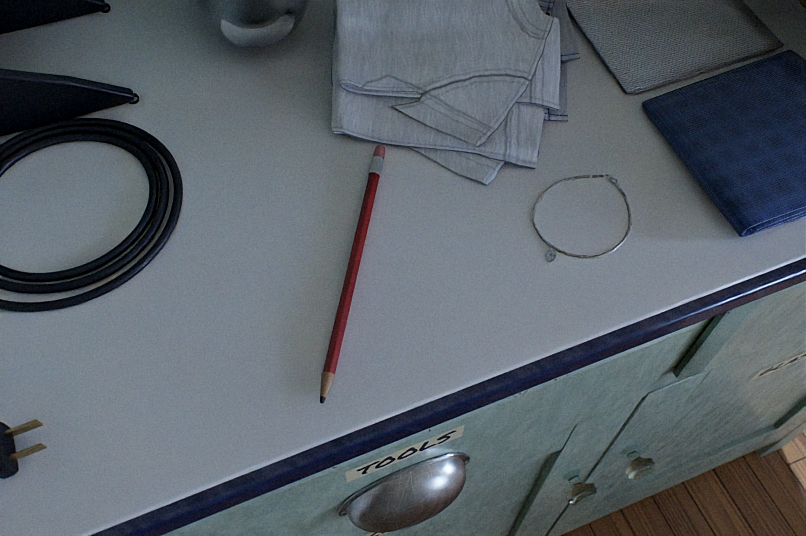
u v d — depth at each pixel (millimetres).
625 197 470
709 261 448
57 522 367
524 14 522
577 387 481
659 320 429
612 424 655
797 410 1010
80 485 376
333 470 425
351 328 423
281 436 390
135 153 482
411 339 419
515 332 422
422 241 454
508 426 491
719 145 473
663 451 908
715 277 442
